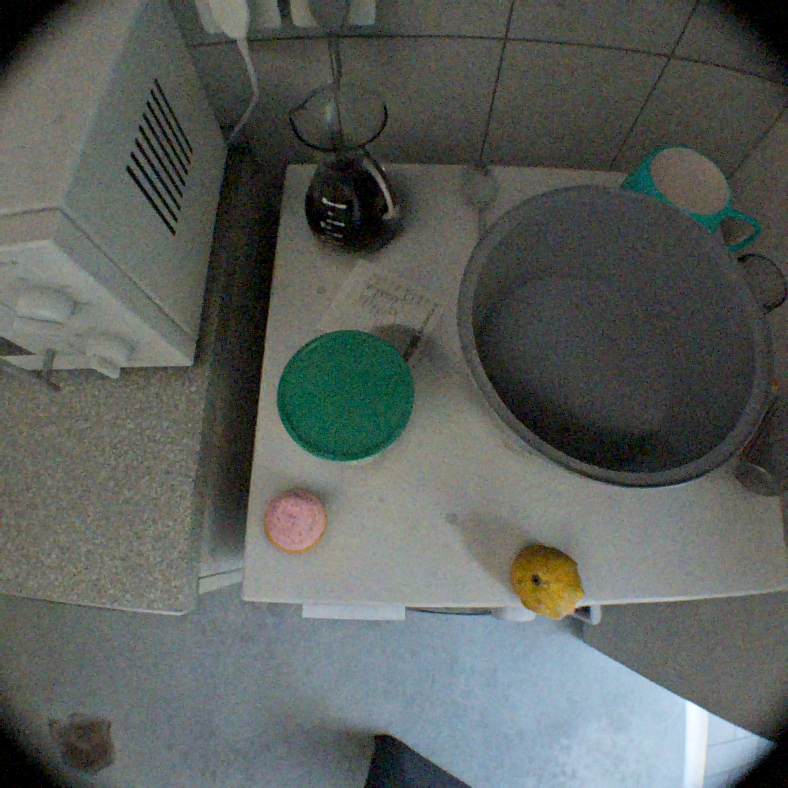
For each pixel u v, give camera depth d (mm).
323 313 533
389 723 1127
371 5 398
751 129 545
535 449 358
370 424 408
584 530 459
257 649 1183
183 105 451
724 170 627
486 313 517
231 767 1091
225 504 565
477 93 538
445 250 556
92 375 513
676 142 587
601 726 1114
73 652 1172
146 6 354
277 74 514
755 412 371
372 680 1160
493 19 444
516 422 372
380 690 1152
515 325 522
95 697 1137
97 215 320
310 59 495
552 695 1142
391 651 1182
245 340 633
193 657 1176
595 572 446
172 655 1176
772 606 544
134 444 489
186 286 478
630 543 454
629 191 432
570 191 437
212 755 1099
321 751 1106
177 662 1171
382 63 501
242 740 1113
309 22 414
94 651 1175
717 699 628
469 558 452
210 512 518
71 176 288
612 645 1013
